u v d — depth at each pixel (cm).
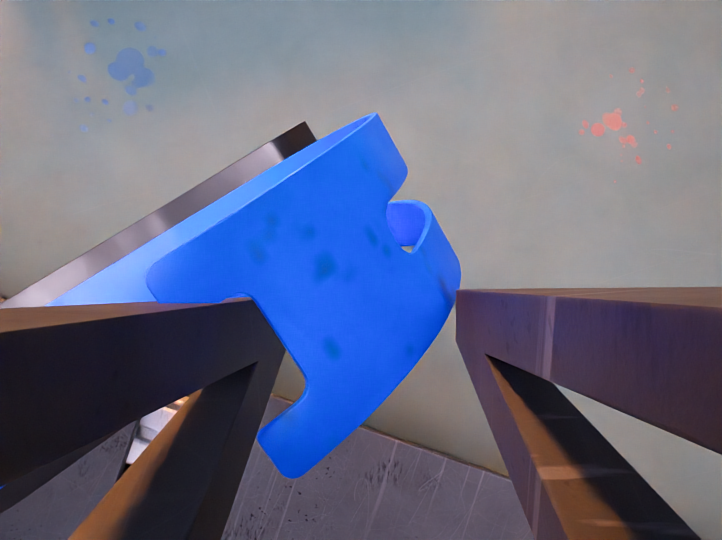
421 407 39.6
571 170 39.8
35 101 41.4
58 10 41.6
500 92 40.2
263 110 40.8
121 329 5.1
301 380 40.0
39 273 41.0
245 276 7.9
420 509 34.8
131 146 41.1
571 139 39.9
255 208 8.0
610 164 39.7
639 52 39.9
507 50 40.3
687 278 39.2
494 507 34.6
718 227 39.3
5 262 41.1
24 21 41.7
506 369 8.8
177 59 41.1
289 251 8.2
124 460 35.7
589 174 39.7
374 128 10.7
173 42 41.2
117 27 41.4
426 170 40.2
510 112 40.1
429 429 39.5
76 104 41.3
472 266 39.8
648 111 39.7
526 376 8.6
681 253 39.3
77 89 41.4
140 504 6.9
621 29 40.0
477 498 34.7
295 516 35.1
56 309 5.9
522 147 40.0
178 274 7.5
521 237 39.8
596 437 7.6
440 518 34.7
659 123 39.7
